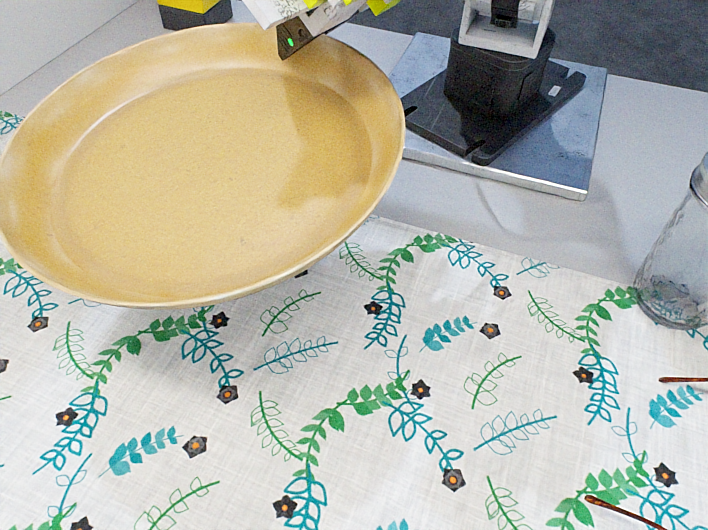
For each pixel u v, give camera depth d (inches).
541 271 18.95
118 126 15.13
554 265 19.14
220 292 11.56
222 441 14.85
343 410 15.48
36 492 13.94
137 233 12.74
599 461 14.70
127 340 16.85
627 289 18.51
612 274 18.98
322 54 15.52
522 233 20.17
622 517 13.80
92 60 27.31
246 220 12.72
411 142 22.71
